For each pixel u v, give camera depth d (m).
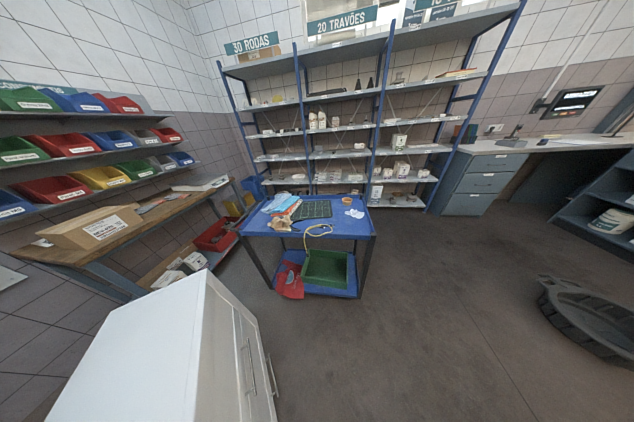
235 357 0.610
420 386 0.777
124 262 1.173
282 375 0.859
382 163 2.184
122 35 1.131
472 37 1.348
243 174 2.562
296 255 1.469
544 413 0.678
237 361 0.601
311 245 1.740
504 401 0.715
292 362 0.902
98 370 0.411
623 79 1.347
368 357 0.889
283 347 0.967
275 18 1.501
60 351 0.912
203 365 0.419
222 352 0.540
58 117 0.840
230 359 0.570
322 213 0.902
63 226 0.701
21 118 0.767
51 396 0.875
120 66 1.125
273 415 0.708
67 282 0.929
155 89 1.337
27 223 0.806
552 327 0.926
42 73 0.835
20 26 0.776
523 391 0.734
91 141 0.875
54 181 0.865
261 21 1.532
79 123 0.948
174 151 1.488
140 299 0.583
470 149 1.487
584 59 1.320
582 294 0.961
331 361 0.889
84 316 0.995
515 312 1.009
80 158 0.955
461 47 1.402
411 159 2.080
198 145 1.750
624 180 1.326
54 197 0.762
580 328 0.804
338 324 1.046
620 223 1.290
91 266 0.703
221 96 2.025
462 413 0.698
